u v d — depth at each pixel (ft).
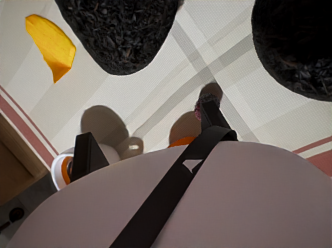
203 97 0.645
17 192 2.579
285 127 0.643
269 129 0.660
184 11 0.636
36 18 0.809
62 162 0.803
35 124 1.004
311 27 0.365
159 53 0.702
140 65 0.538
